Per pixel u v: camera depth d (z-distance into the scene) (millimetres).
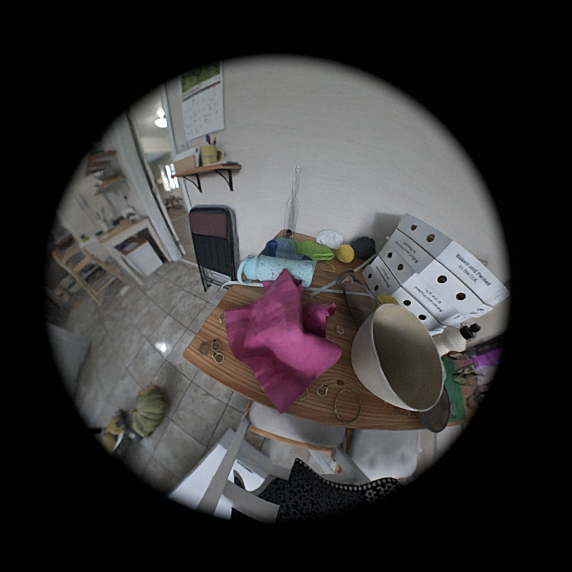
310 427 267
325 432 254
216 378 175
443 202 208
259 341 199
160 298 1048
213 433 448
